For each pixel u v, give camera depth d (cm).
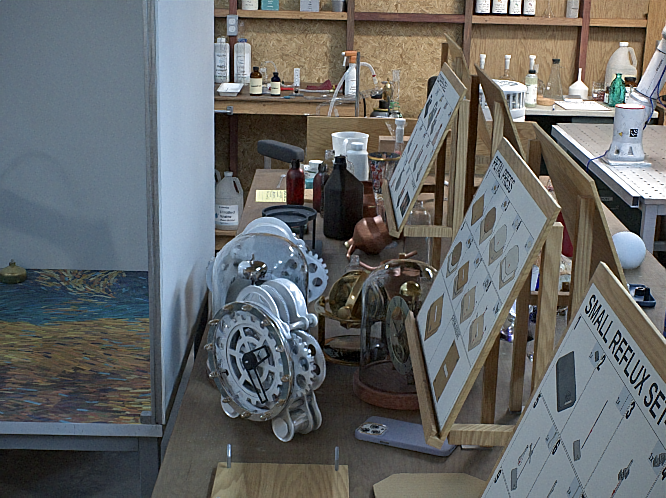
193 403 198.6
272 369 182.1
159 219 195.5
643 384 88.4
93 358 236.0
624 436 88.0
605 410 93.5
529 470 104.8
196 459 178.0
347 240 303.3
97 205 290.4
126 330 252.5
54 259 294.3
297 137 615.2
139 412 210.8
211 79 275.4
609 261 152.9
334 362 214.4
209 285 225.7
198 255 254.9
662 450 80.9
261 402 184.0
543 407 108.0
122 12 277.2
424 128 253.9
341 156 300.7
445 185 370.6
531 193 143.7
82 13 277.2
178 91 213.6
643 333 92.5
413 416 195.6
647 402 86.5
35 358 235.2
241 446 182.8
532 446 106.6
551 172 184.4
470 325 146.3
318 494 165.6
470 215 172.4
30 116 284.0
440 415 142.7
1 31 278.2
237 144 613.5
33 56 280.0
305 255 224.2
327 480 169.8
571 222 181.6
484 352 135.5
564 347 109.0
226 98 538.4
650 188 412.6
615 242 283.3
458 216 232.2
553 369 109.5
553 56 603.3
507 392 206.8
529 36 600.4
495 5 589.0
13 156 286.8
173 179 209.2
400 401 197.2
